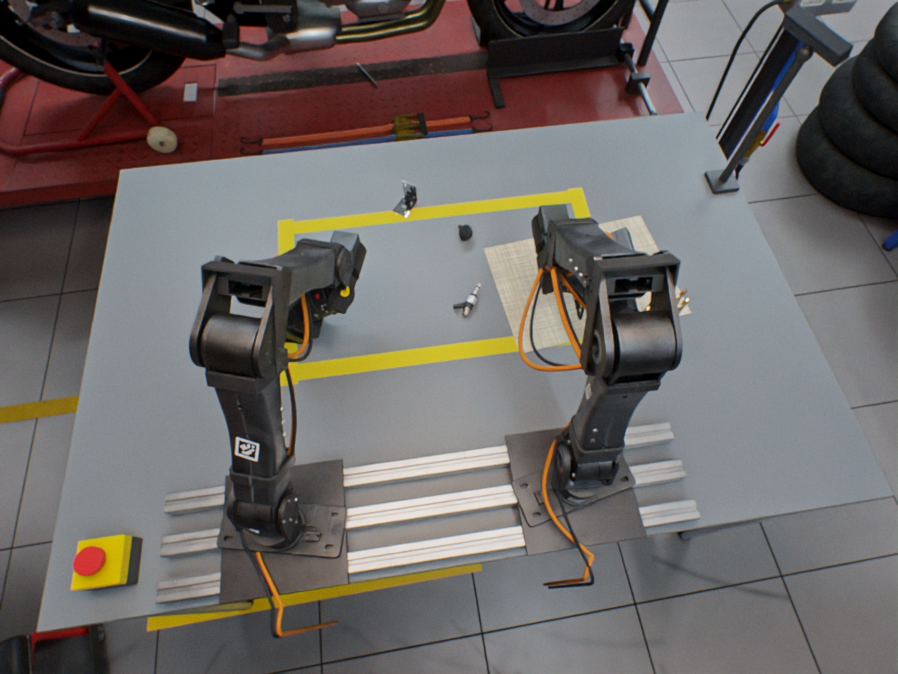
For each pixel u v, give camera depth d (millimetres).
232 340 546
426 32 1861
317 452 903
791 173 2240
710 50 2595
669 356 516
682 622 1489
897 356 1862
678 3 2762
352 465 893
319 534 793
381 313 1024
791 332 1011
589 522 820
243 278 581
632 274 533
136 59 1549
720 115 2394
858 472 893
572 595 1518
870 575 1546
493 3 1587
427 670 1434
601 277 509
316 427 922
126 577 783
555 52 1734
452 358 982
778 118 2387
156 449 903
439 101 1705
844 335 1898
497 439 915
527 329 1009
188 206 1139
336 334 1003
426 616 1492
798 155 2215
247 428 624
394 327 1011
